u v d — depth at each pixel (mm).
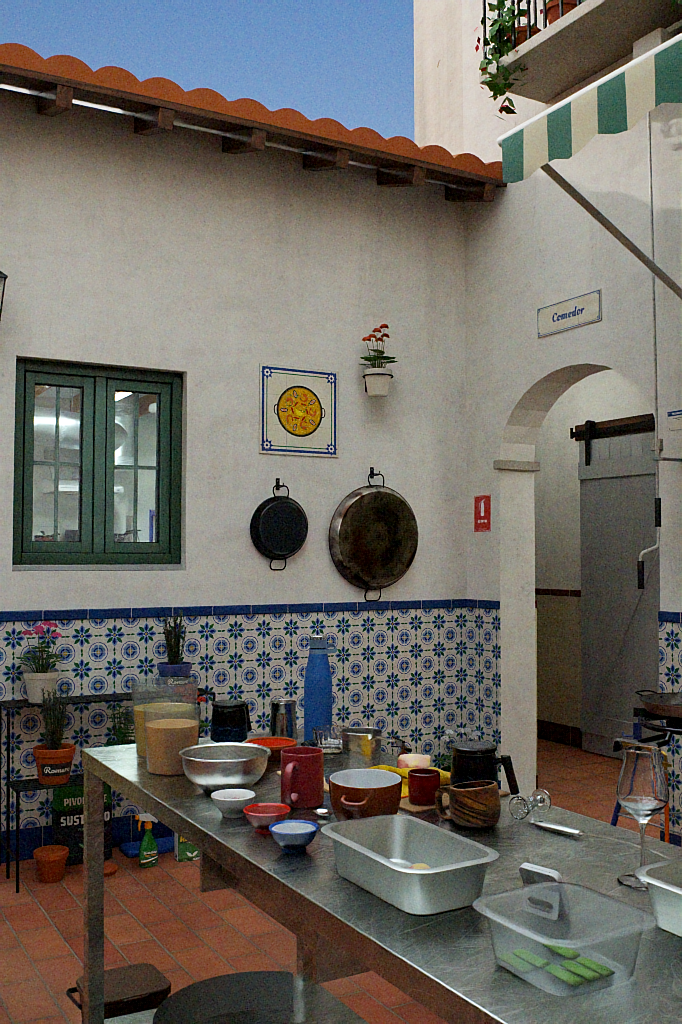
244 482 4804
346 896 1325
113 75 4162
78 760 4335
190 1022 2307
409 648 5228
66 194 4424
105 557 4507
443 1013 1045
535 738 5272
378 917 1247
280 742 2273
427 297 5395
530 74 4656
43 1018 2739
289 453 4924
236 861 1530
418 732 5234
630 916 1243
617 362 4493
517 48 4506
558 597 6908
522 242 5099
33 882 3906
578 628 6724
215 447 4736
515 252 5147
